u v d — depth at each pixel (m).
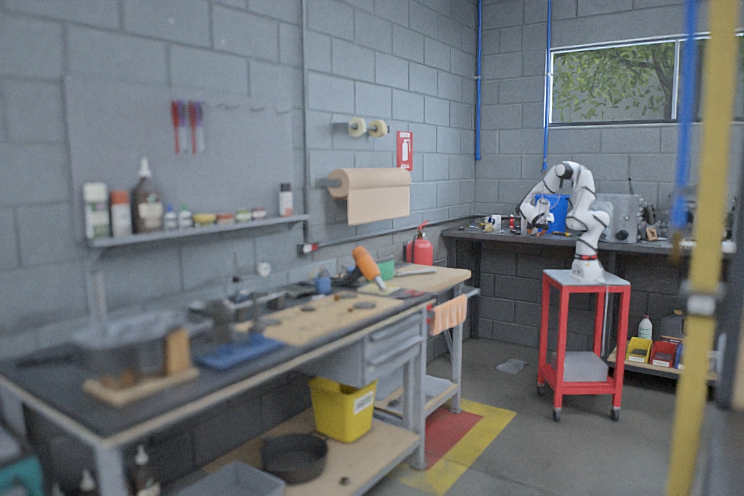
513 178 4.226
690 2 1.200
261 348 1.669
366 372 2.117
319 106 2.739
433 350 4.058
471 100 4.241
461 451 2.736
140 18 1.883
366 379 2.122
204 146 2.148
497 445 2.790
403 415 2.698
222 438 2.383
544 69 3.966
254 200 2.400
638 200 3.262
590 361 3.117
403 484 2.452
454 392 3.117
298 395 2.798
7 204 1.580
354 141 3.011
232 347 1.678
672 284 3.649
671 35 3.446
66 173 1.721
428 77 3.642
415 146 3.575
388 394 2.991
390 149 3.326
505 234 3.720
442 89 3.823
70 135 1.701
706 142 1.208
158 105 1.958
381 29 3.136
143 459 1.895
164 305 2.081
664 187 3.600
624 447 2.734
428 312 2.557
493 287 4.453
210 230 2.065
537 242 3.558
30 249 1.648
